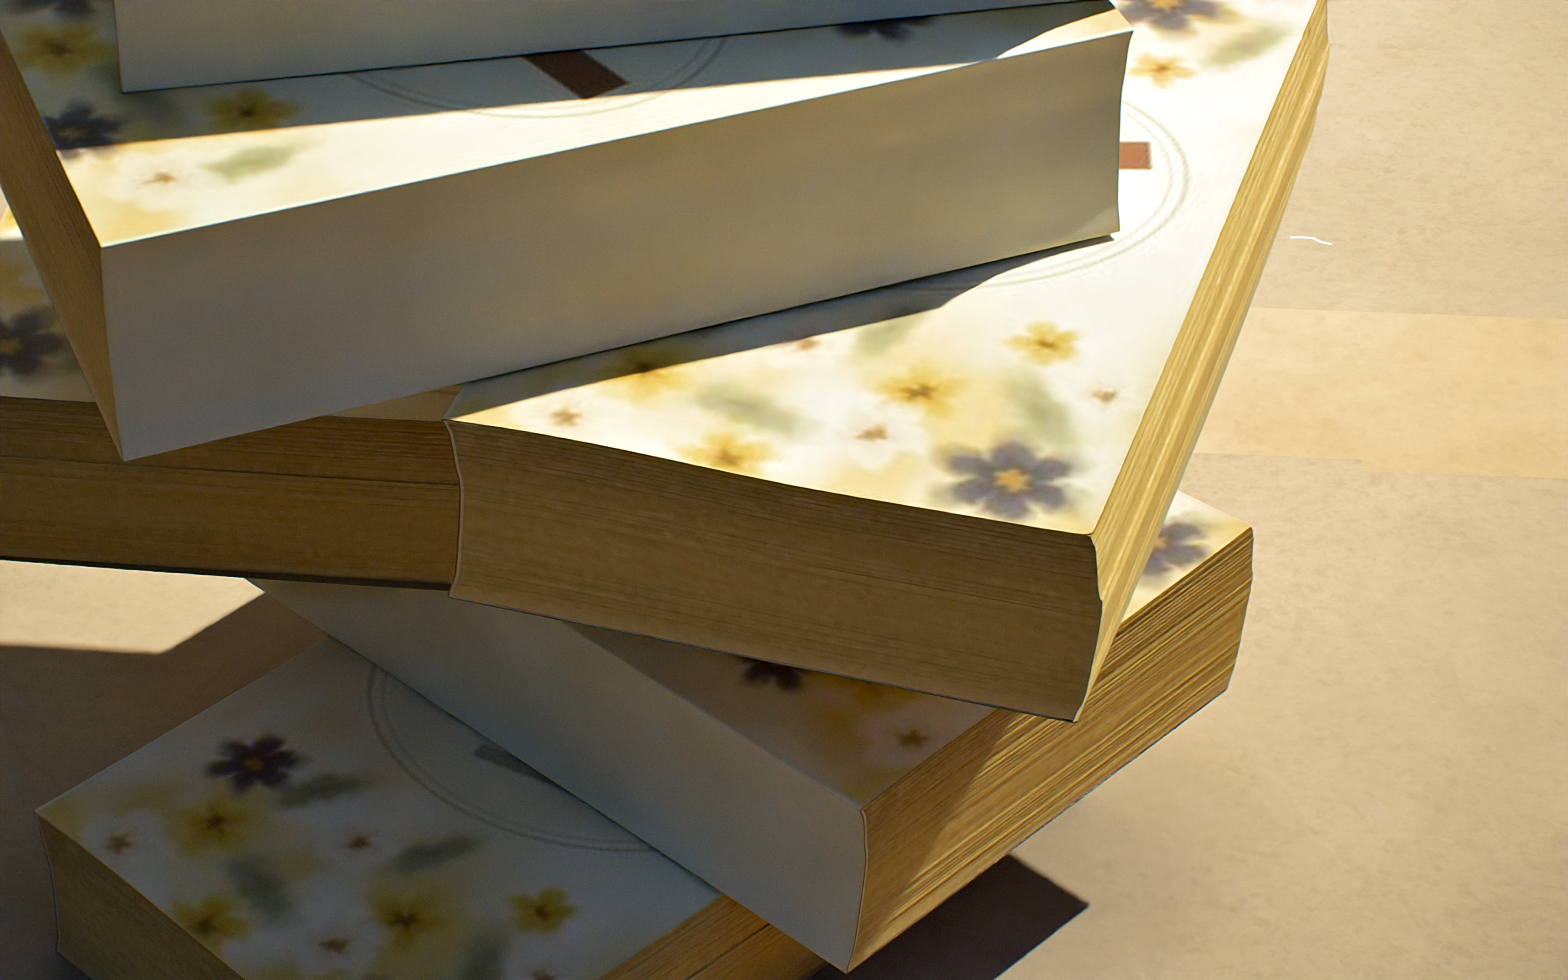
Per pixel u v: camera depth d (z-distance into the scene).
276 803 0.763
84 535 0.750
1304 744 0.830
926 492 0.639
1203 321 0.688
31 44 0.673
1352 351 0.939
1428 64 1.041
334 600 0.798
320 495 0.735
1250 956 0.781
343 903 0.742
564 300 0.663
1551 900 0.792
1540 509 0.891
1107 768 0.761
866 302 0.682
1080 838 0.809
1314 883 0.797
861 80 0.661
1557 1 1.064
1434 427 0.915
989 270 0.689
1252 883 0.798
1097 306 0.680
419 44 0.665
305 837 0.756
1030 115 0.678
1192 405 0.690
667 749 0.738
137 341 0.639
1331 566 0.877
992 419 0.655
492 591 0.678
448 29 0.665
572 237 0.658
